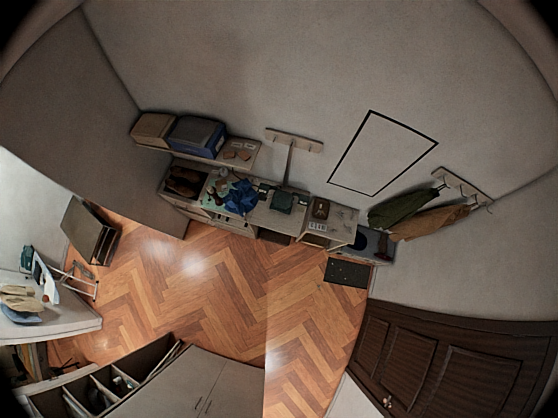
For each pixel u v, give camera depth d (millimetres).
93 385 490
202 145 927
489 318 547
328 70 558
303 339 1981
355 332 2024
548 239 286
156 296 1998
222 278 2147
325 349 1948
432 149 704
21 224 930
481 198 787
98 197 869
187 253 2202
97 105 637
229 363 1682
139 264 2096
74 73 383
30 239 1119
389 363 1226
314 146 983
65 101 415
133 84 752
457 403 395
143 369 1238
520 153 389
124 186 1097
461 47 254
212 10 381
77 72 397
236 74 665
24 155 272
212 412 826
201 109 926
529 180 443
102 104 669
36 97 228
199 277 2128
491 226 747
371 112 671
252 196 1507
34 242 1205
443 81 399
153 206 1519
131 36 437
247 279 2165
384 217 1308
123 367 929
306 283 2191
